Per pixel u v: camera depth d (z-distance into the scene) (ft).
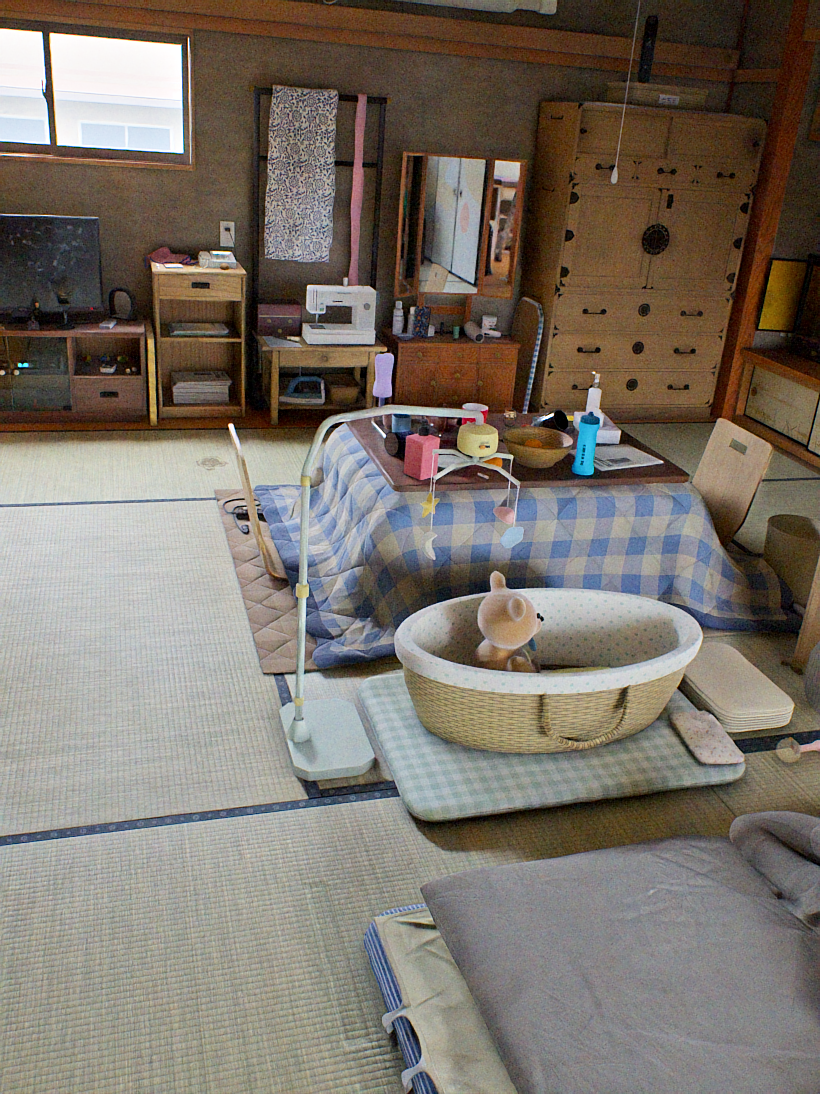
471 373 17.079
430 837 7.234
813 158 16.789
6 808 7.182
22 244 14.754
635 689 7.897
